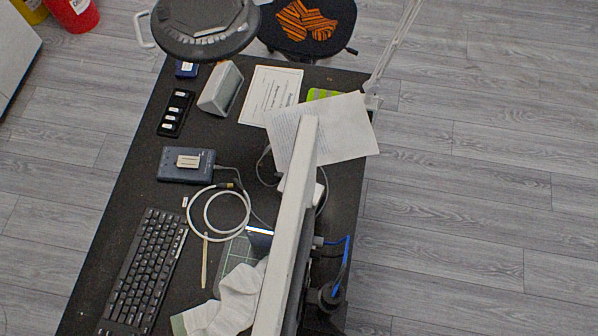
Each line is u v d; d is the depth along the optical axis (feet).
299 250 2.343
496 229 6.093
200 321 3.338
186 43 2.432
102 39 7.665
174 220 3.652
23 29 6.912
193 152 3.882
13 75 6.873
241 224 3.657
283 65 4.368
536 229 6.081
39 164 6.673
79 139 6.839
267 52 7.466
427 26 7.624
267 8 5.864
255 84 4.272
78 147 6.780
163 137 4.056
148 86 7.228
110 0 8.044
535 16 7.663
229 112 4.153
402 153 6.614
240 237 3.637
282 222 2.135
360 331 5.580
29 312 5.768
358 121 4.075
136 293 3.433
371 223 6.169
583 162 6.486
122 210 3.766
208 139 4.037
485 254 5.952
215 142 4.022
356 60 7.354
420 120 6.845
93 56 7.513
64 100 7.149
